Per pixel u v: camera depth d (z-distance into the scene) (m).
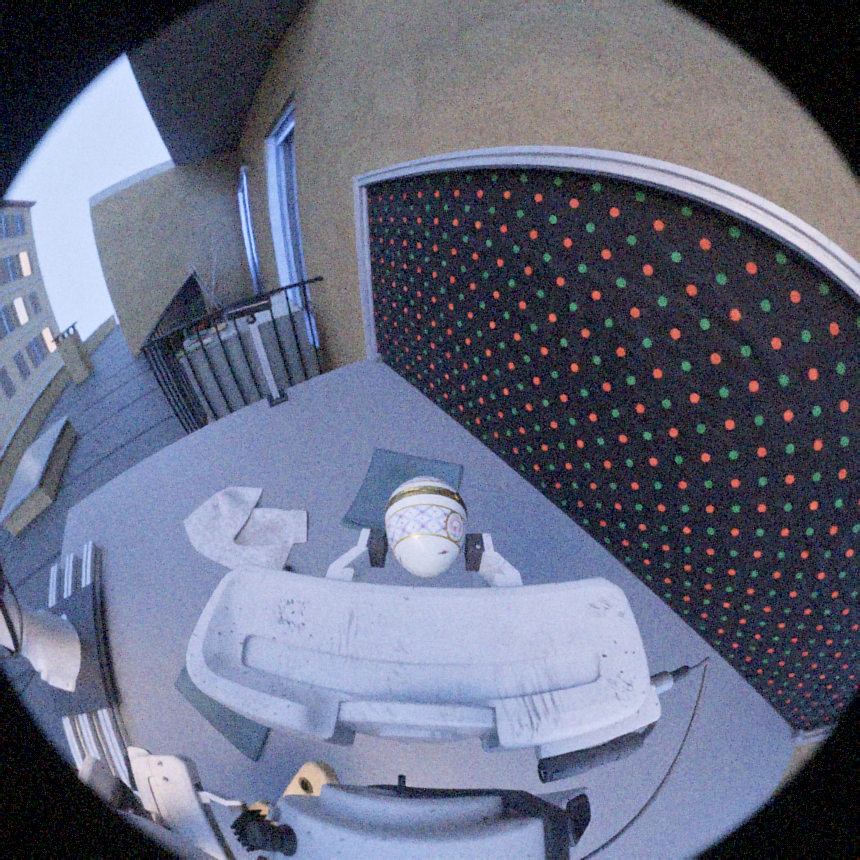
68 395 2.594
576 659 0.084
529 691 0.074
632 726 0.056
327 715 0.060
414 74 0.353
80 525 0.374
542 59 0.182
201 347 1.246
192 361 1.213
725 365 0.212
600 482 0.441
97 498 0.453
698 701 0.059
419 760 0.229
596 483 0.449
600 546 0.485
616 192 0.217
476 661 0.086
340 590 0.112
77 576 0.266
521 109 0.297
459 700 0.073
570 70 0.175
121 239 2.052
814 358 0.107
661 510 0.352
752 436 0.204
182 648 0.284
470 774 0.211
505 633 0.096
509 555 0.481
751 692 0.170
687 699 0.229
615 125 0.214
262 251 2.755
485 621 0.102
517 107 0.298
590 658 0.083
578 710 0.062
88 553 0.305
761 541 0.207
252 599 0.099
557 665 0.083
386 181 0.510
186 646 0.290
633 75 0.117
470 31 0.183
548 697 0.069
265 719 0.050
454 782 0.201
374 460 0.623
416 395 0.812
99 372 3.109
